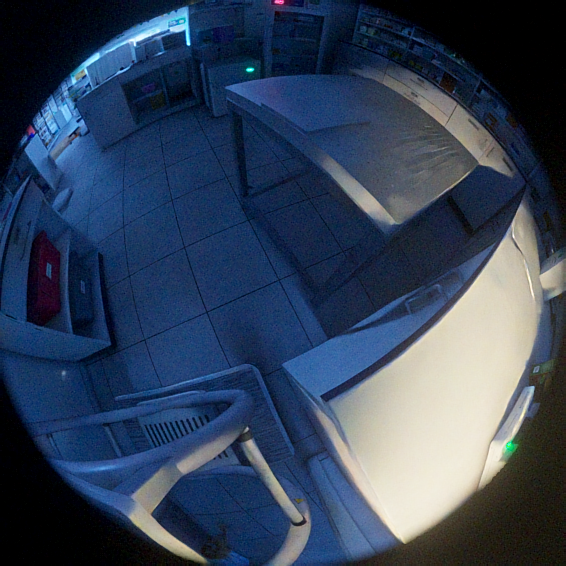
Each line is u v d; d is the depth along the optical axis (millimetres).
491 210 957
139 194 1300
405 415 152
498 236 455
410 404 155
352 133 434
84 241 911
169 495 662
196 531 485
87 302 857
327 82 577
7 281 213
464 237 1333
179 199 1282
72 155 1624
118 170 1402
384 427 148
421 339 176
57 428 243
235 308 1081
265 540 544
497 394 146
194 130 1556
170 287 1097
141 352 975
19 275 293
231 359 1001
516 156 448
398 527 80
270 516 667
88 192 1330
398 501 108
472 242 926
